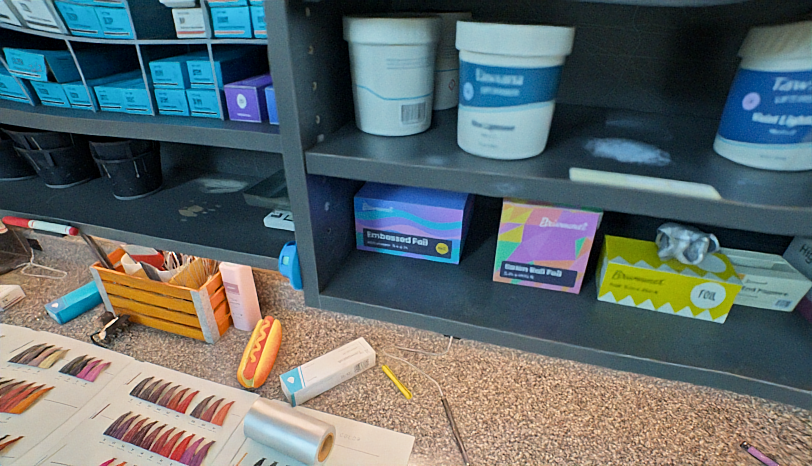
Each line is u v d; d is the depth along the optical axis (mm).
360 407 725
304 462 611
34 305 942
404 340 860
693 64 526
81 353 812
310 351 834
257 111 503
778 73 362
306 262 479
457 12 531
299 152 411
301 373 741
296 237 465
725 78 523
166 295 829
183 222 650
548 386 766
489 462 642
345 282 520
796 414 712
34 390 730
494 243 603
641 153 420
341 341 857
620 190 348
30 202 711
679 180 362
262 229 632
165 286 805
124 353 821
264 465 631
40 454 641
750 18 492
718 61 517
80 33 521
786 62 358
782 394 392
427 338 862
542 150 415
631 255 479
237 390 747
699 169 387
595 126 499
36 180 794
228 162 808
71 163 748
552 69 364
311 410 716
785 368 406
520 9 554
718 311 456
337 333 876
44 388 741
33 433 670
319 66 421
